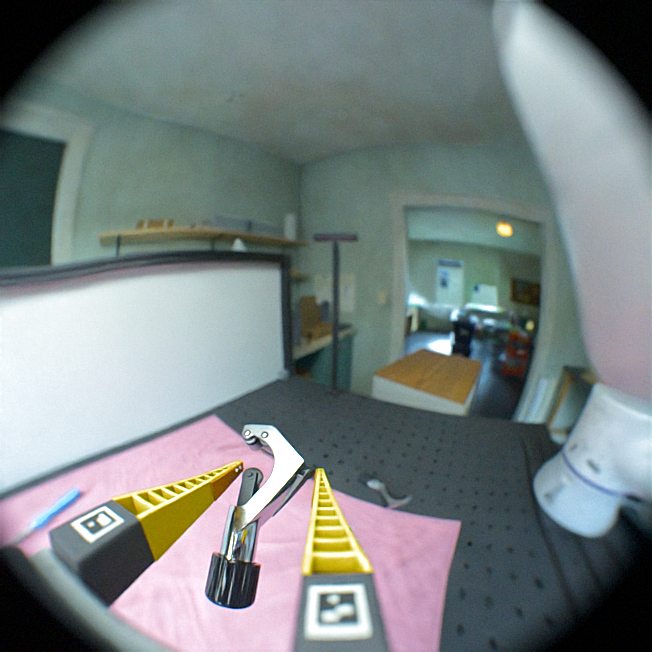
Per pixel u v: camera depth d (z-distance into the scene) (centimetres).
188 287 60.2
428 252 568.4
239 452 50.8
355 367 211.5
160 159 75.3
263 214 174.9
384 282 179.7
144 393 47.8
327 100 80.0
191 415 63.8
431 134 101.4
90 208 47.1
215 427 60.6
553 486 13.0
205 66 31.0
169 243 109.1
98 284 31.3
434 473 39.8
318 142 146.2
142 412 46.2
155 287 49.7
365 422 67.7
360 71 47.4
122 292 39.5
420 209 152.2
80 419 24.3
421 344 455.1
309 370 165.8
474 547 14.0
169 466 37.2
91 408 28.7
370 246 179.8
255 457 49.8
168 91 37.1
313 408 77.4
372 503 34.3
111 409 35.5
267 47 29.0
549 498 12.7
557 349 87.4
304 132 127.0
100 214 54.9
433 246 551.2
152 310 49.9
